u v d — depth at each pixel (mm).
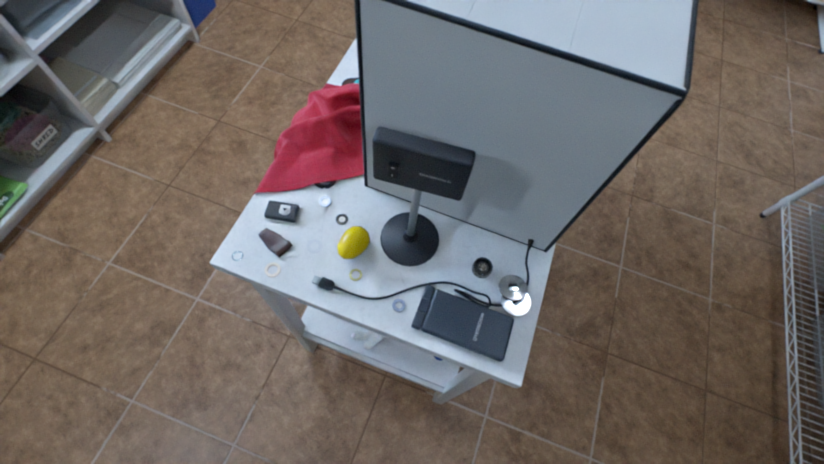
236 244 663
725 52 2159
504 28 398
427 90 487
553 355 1407
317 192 716
